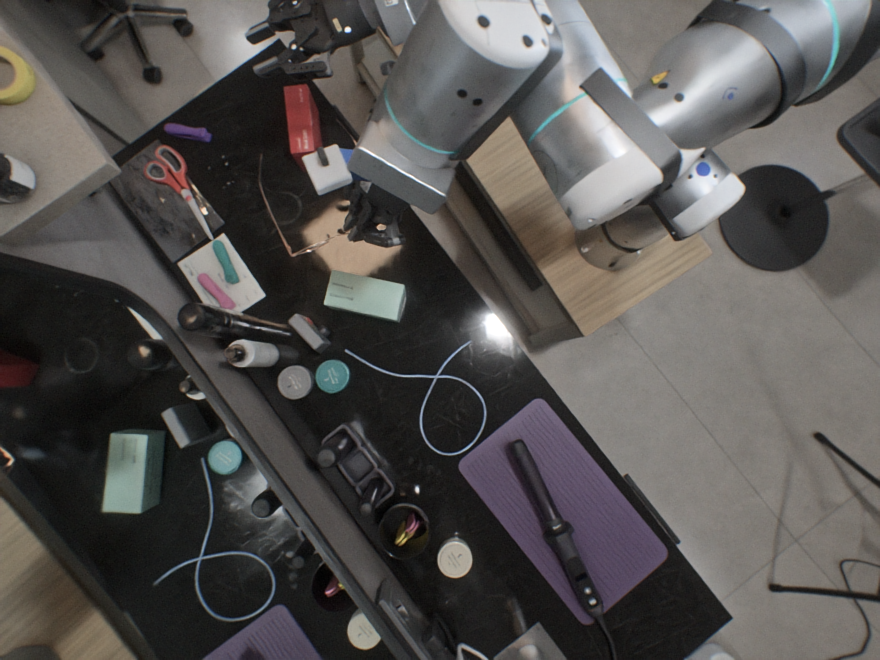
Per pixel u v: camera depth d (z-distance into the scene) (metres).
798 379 1.822
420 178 0.492
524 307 1.689
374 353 1.024
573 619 0.983
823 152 1.894
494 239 1.707
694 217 0.835
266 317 1.029
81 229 0.822
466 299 1.035
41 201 0.593
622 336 1.832
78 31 1.918
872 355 1.831
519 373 1.022
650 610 0.985
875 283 1.853
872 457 1.801
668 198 0.846
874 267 1.858
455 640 0.978
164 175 1.053
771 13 0.437
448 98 0.421
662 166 0.435
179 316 0.777
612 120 0.437
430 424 1.013
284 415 1.013
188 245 1.040
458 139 0.465
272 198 1.050
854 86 1.915
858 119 1.167
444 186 0.501
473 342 1.027
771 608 1.755
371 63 1.757
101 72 1.875
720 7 0.454
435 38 0.393
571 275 1.232
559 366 1.822
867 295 1.850
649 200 0.485
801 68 0.442
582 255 1.230
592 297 1.227
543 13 0.407
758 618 1.752
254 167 1.055
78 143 0.599
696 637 0.981
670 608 0.985
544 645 0.976
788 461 1.798
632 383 1.818
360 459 1.000
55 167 0.597
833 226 1.871
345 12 0.671
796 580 1.764
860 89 1.914
